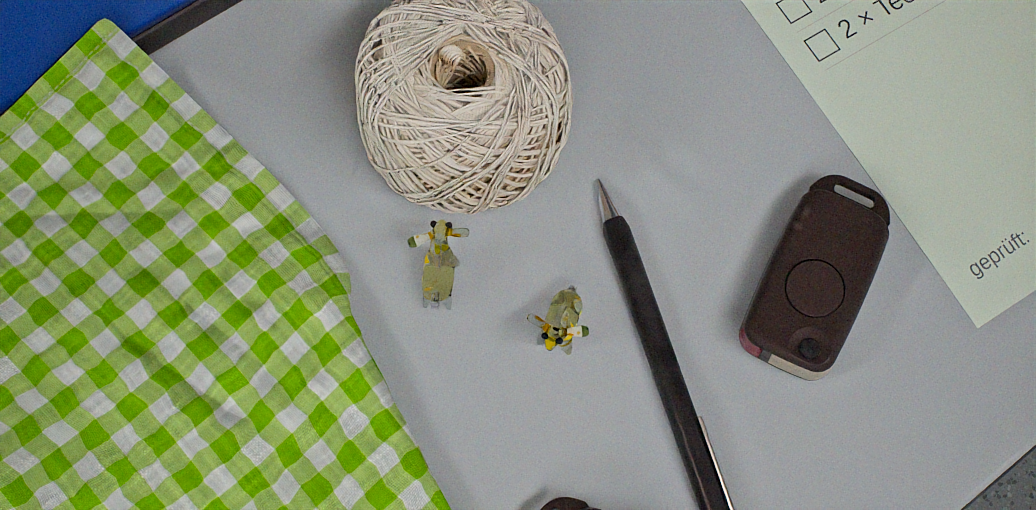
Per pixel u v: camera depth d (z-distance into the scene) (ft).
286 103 1.797
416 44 1.627
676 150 1.776
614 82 1.804
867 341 1.701
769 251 1.736
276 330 1.679
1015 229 1.741
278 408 1.663
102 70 1.758
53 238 1.738
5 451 1.646
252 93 1.801
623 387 1.686
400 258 1.735
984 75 1.804
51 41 1.774
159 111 1.779
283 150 1.778
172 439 1.665
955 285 1.720
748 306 1.689
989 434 1.666
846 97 1.795
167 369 1.690
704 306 1.715
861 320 1.709
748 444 1.665
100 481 1.650
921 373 1.689
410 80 1.625
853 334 1.704
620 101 1.796
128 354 1.696
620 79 1.805
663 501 1.646
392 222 1.749
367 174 1.768
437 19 1.646
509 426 1.673
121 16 1.784
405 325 1.710
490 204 1.700
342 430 1.638
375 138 1.648
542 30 1.652
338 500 1.632
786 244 1.676
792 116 1.789
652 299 1.692
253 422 1.667
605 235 1.723
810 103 1.794
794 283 1.661
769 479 1.652
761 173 1.766
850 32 1.822
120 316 1.710
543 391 1.685
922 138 1.778
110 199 1.754
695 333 1.705
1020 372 1.688
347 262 1.734
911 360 1.694
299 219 1.745
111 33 1.756
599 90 1.800
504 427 1.673
